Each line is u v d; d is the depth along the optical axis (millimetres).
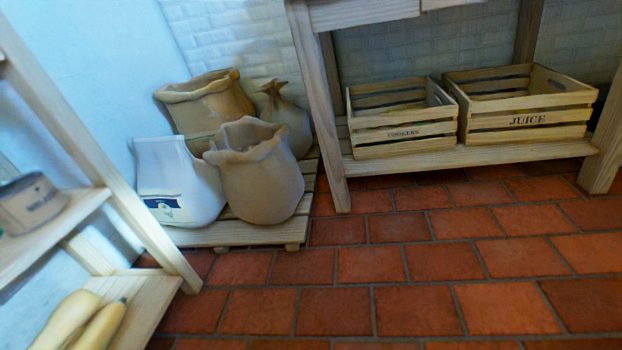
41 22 677
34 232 420
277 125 838
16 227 410
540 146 793
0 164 534
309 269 729
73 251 648
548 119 771
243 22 1120
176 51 1184
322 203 956
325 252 770
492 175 937
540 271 621
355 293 650
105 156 515
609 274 590
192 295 714
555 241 680
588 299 552
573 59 1105
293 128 1074
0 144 567
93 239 730
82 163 488
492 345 513
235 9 1097
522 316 547
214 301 689
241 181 740
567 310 542
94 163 492
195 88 1182
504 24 1054
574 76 1139
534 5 947
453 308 584
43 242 400
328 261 742
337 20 594
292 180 830
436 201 874
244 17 1108
